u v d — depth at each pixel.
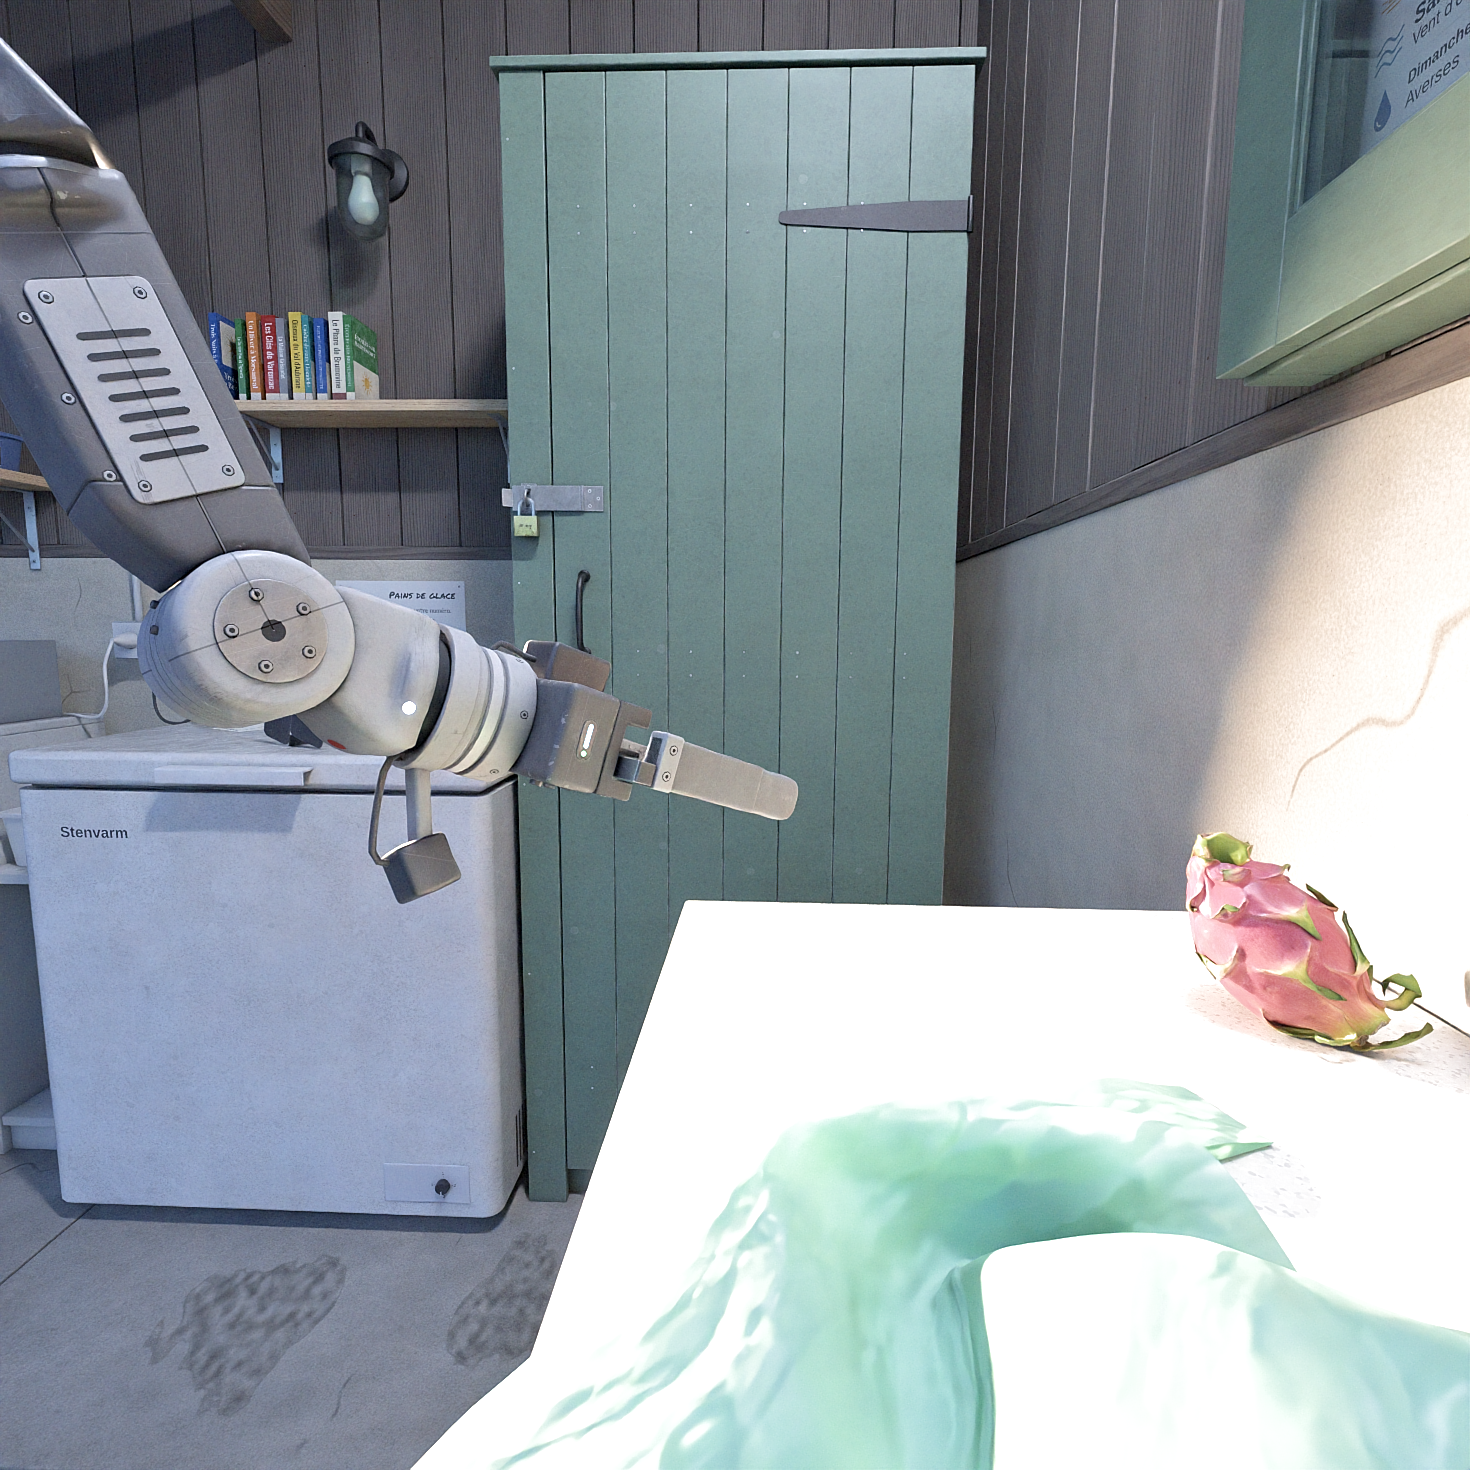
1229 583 0.732
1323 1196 0.332
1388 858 0.537
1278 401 0.664
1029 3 1.363
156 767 1.368
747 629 1.405
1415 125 0.422
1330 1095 0.405
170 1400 1.154
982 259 1.664
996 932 0.618
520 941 1.551
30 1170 1.635
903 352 1.338
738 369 1.351
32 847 1.399
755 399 1.356
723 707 1.425
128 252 0.300
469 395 1.865
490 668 0.389
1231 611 0.728
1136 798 0.915
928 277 1.321
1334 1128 0.378
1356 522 0.571
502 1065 1.457
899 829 1.438
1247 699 0.701
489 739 0.386
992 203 1.585
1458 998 0.481
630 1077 0.415
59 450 0.290
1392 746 0.535
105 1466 1.063
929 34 1.733
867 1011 0.489
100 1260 1.406
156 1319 1.288
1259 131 0.561
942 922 0.638
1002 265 1.504
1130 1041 0.456
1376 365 0.552
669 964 0.555
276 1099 1.440
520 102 1.313
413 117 1.796
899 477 1.363
